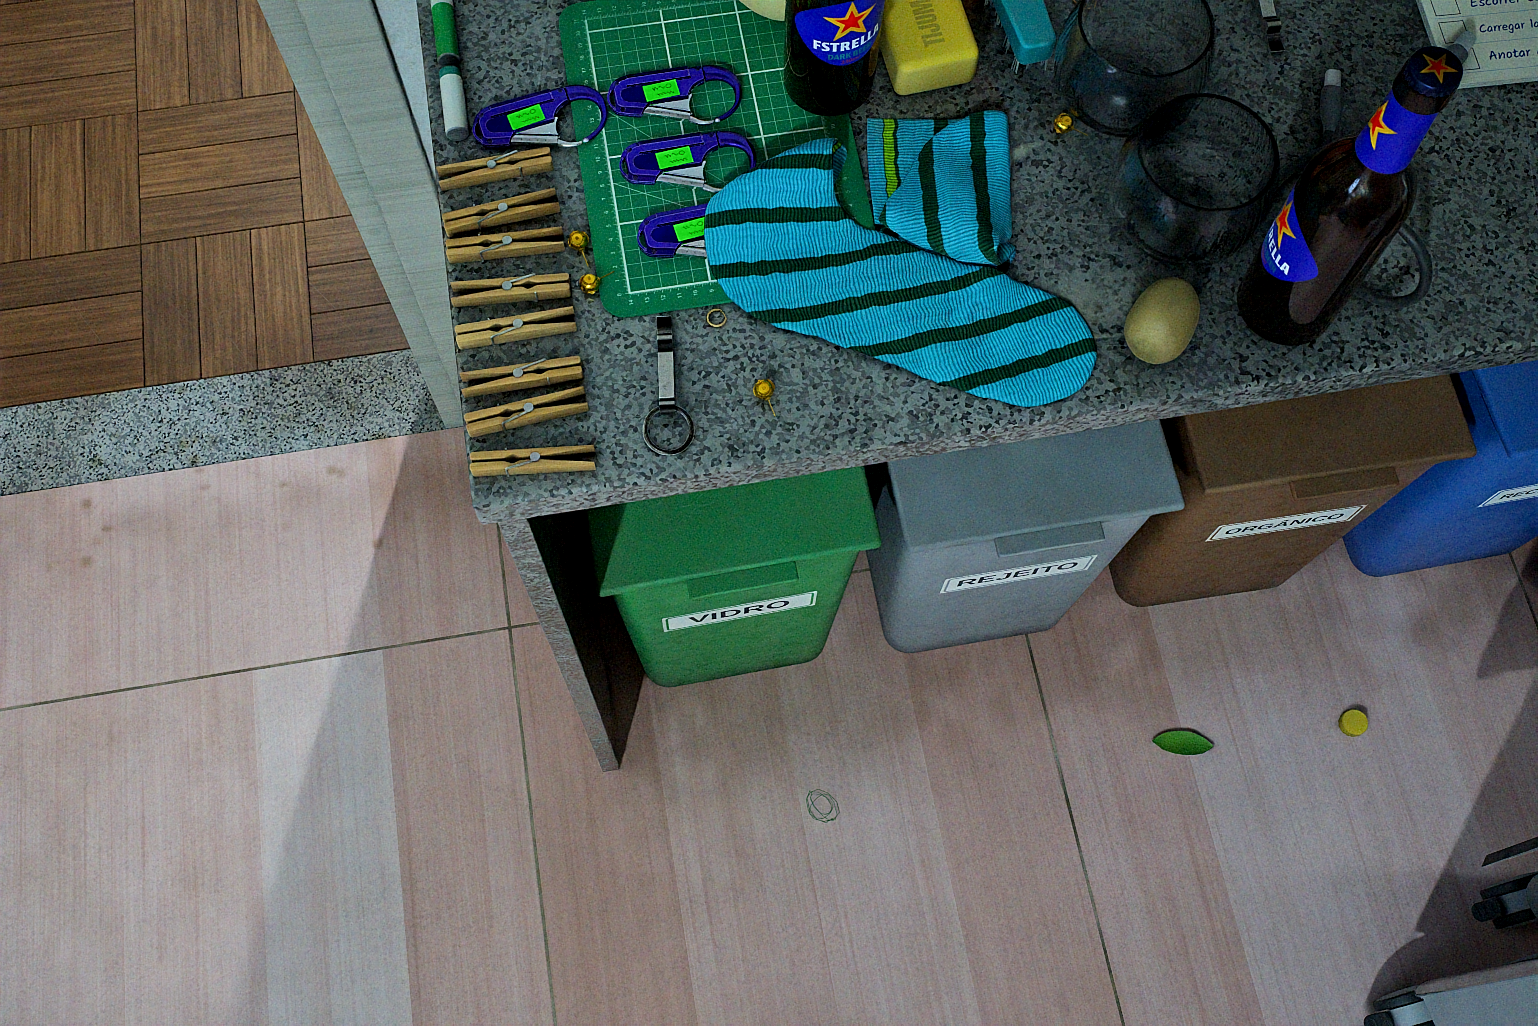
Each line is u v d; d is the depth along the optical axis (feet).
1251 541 5.261
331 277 6.463
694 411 2.977
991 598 5.271
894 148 3.200
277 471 6.126
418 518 6.056
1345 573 6.009
